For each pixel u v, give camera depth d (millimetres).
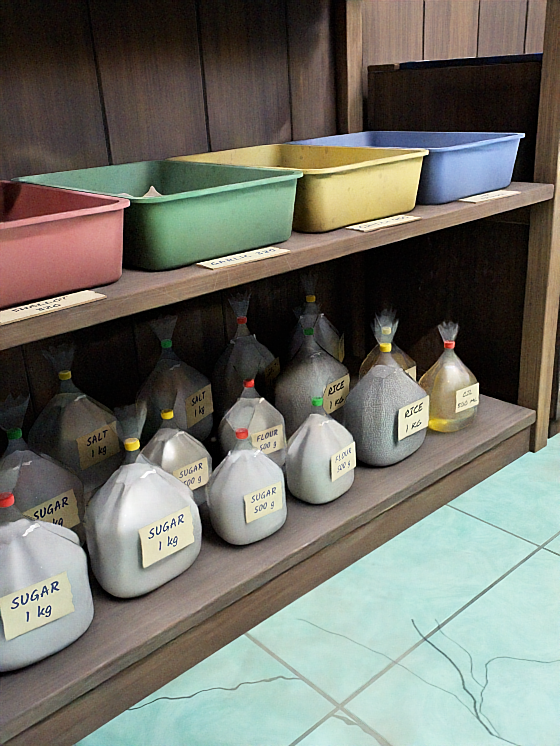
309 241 845
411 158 937
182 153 1209
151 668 822
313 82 1356
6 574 729
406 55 1500
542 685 816
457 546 1054
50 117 1054
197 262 769
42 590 740
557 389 1269
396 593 967
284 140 1341
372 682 833
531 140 1180
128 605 848
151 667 822
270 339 1435
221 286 749
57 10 1027
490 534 1077
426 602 948
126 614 834
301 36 1313
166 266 745
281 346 1459
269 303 1411
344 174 867
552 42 1070
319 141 1226
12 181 886
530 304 1212
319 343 1325
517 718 777
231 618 889
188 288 723
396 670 845
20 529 753
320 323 1343
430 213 961
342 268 1507
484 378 1376
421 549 1052
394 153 997
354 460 1026
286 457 1019
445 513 1133
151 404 1135
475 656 859
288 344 1352
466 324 1372
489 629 898
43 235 645
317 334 1332
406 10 1470
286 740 767
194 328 1309
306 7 1306
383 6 1427
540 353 1223
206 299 1311
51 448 1034
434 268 1390
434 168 987
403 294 1464
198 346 1324
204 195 744
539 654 857
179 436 997
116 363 1221
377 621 921
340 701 809
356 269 1499
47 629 758
